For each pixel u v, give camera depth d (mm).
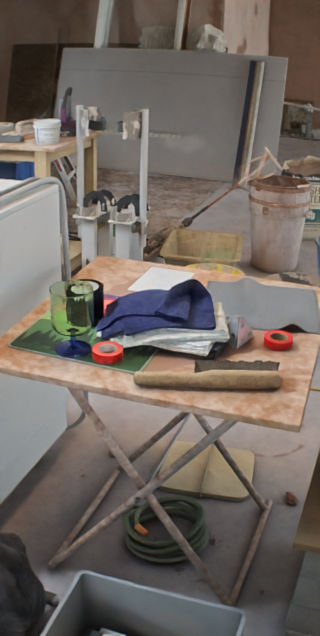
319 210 4241
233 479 2066
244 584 1680
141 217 2977
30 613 1319
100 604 1470
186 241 3625
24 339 1426
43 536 1831
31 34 6592
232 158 5729
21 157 2976
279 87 5498
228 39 6118
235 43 6392
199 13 5920
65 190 5374
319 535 1288
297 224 3638
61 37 6497
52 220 1826
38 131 2898
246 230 4491
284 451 2237
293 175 4128
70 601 1382
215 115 5723
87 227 3046
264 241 3692
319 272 3530
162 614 1416
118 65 5950
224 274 1812
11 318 1707
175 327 1381
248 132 5545
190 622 1399
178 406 1224
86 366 1334
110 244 3236
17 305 1726
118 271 1812
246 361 1301
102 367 1330
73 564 1735
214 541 1834
